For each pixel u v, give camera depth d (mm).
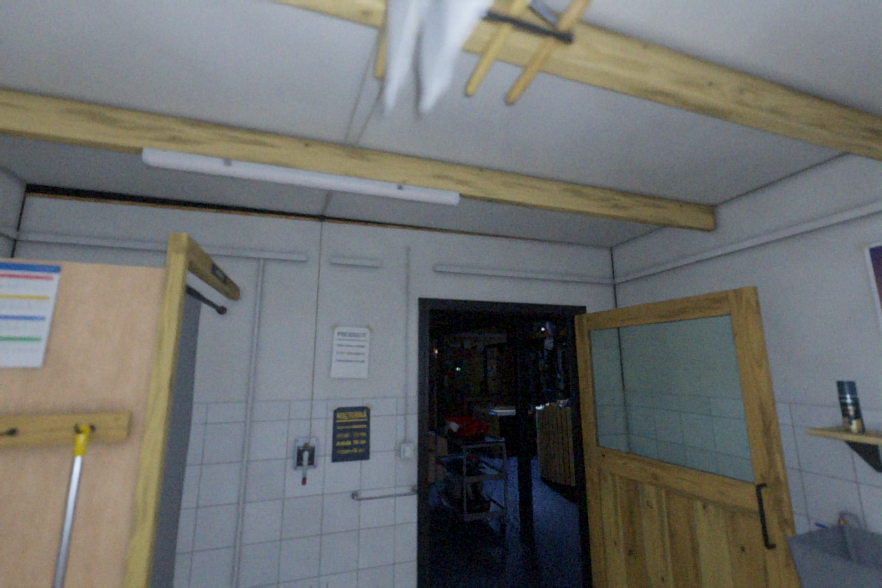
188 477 1910
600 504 2459
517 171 1823
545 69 1012
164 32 1056
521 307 2662
